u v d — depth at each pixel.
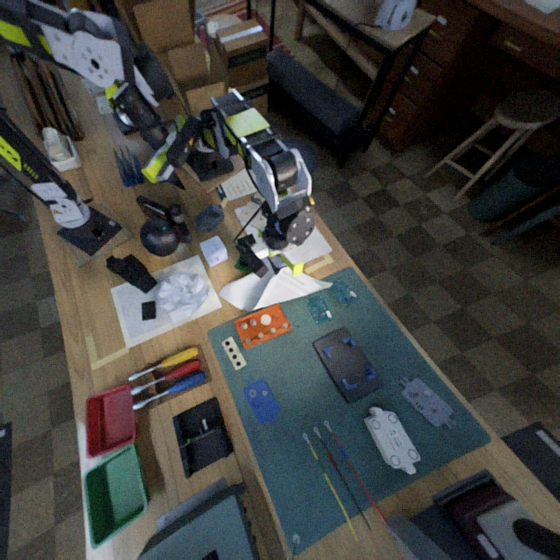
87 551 0.487
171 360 0.565
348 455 0.520
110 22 0.432
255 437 0.537
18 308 1.666
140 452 0.538
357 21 1.507
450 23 1.537
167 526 0.488
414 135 2.018
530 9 1.318
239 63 1.962
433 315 1.550
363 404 0.555
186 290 0.670
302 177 0.393
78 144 0.921
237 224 0.769
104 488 0.516
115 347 0.628
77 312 0.669
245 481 0.511
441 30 1.576
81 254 0.730
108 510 0.503
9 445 1.365
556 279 1.615
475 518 0.455
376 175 2.016
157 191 0.832
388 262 1.707
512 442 1.296
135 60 0.457
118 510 0.502
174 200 0.815
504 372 1.418
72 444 1.350
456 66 1.639
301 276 0.597
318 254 0.711
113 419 0.562
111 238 0.749
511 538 0.437
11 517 1.257
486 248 1.717
